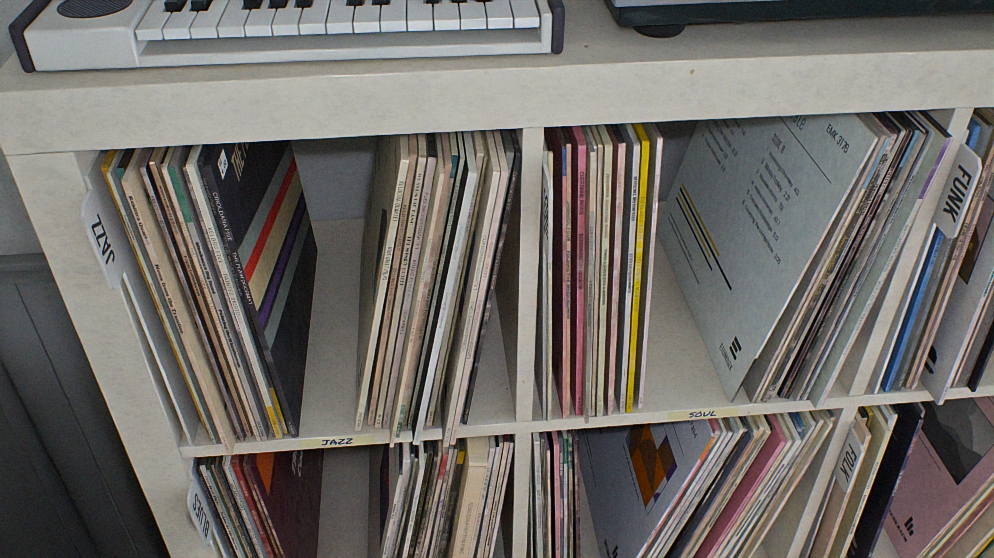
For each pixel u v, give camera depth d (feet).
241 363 2.528
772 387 2.828
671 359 3.043
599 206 2.299
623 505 3.569
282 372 2.629
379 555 3.201
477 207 2.270
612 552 3.602
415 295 2.382
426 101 2.042
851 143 2.358
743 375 2.802
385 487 3.217
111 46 1.953
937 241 2.501
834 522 3.250
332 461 4.142
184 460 2.780
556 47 2.032
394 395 2.712
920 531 3.605
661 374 2.984
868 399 2.914
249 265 2.374
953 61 2.111
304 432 2.777
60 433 4.854
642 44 2.116
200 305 2.402
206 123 2.021
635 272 2.456
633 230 2.364
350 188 4.077
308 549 3.568
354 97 2.017
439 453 2.889
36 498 4.773
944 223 2.400
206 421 2.664
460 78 2.013
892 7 2.075
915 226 2.453
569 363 2.677
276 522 3.088
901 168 2.326
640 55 2.064
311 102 2.014
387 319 2.517
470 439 2.889
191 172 2.114
